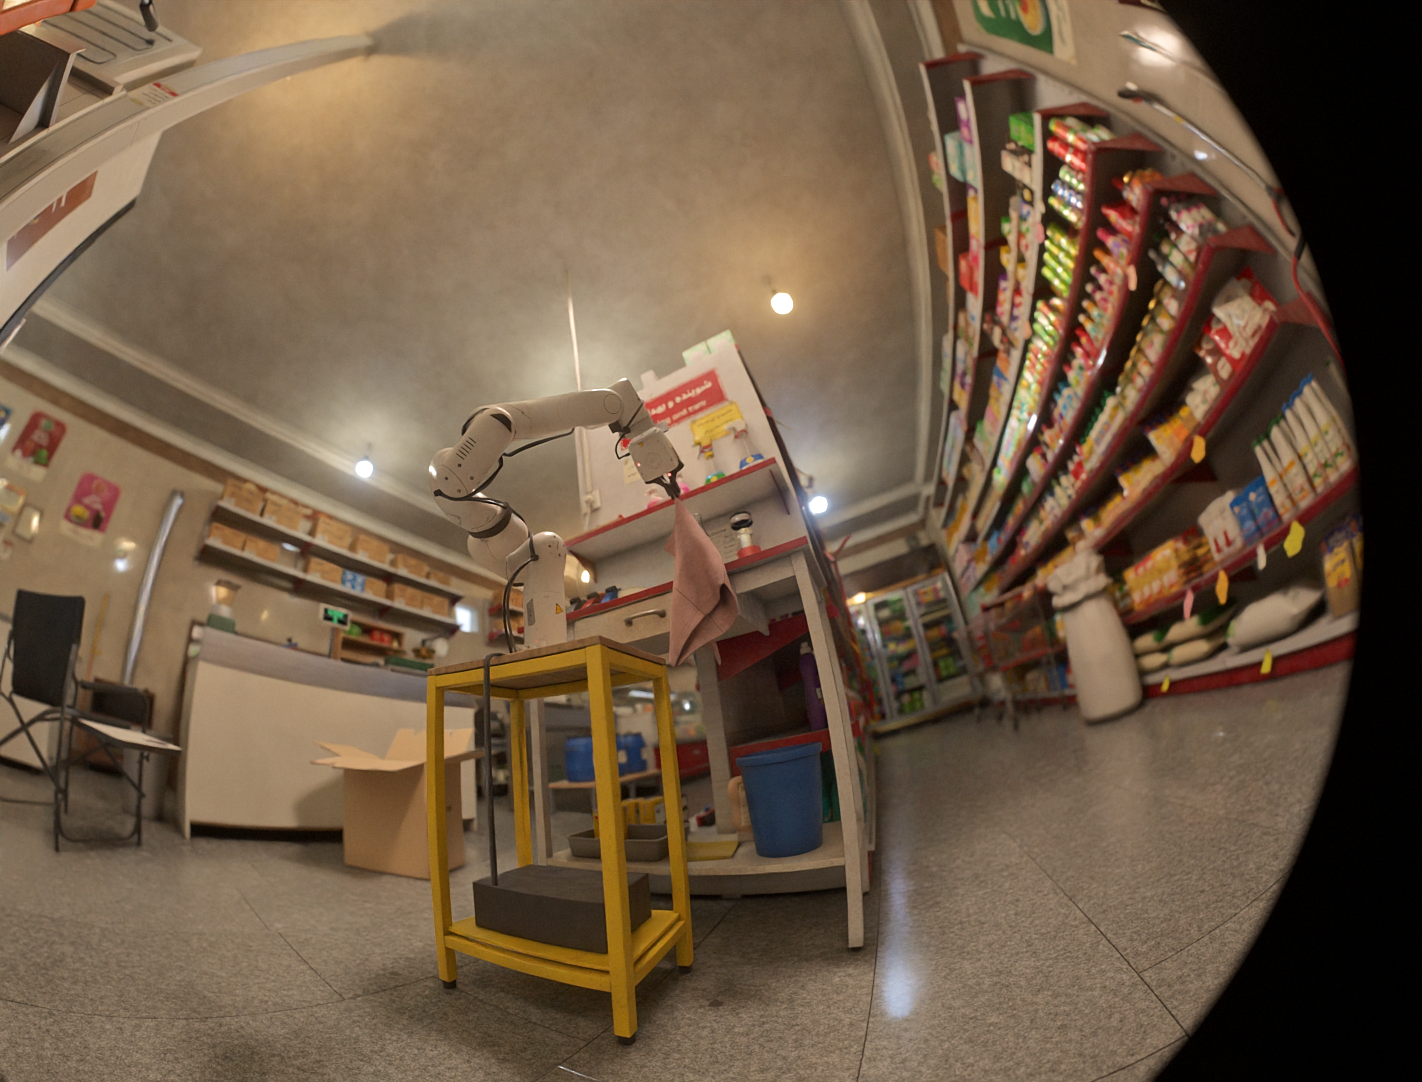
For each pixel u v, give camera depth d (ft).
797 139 5.861
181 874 2.635
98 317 6.665
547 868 2.663
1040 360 4.615
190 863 3.033
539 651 2.494
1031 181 2.585
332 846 5.536
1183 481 2.027
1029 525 7.107
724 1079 0.905
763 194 7.108
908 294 8.907
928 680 15.046
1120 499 3.580
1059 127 1.512
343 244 7.514
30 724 2.080
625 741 13.119
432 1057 1.137
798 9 3.409
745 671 5.222
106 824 3.027
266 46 3.290
